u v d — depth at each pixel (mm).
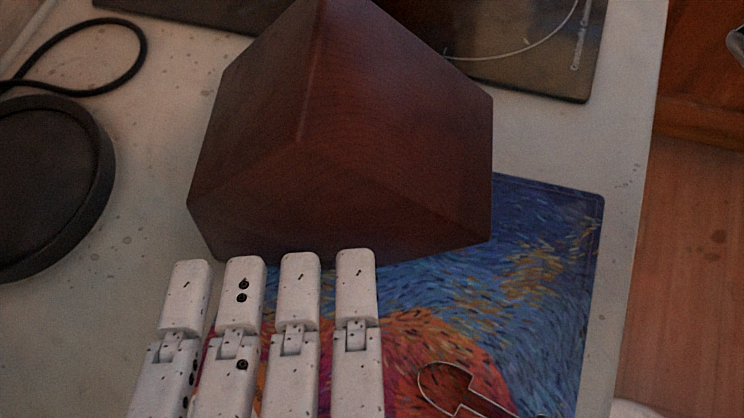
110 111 469
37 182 424
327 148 224
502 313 357
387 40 271
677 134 1392
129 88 478
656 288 1244
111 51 501
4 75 503
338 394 143
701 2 956
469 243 297
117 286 395
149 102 469
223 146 279
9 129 452
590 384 333
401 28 282
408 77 275
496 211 389
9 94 491
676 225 1305
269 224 305
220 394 145
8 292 402
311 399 144
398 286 372
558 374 336
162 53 493
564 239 374
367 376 146
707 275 1244
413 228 285
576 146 406
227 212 294
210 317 377
